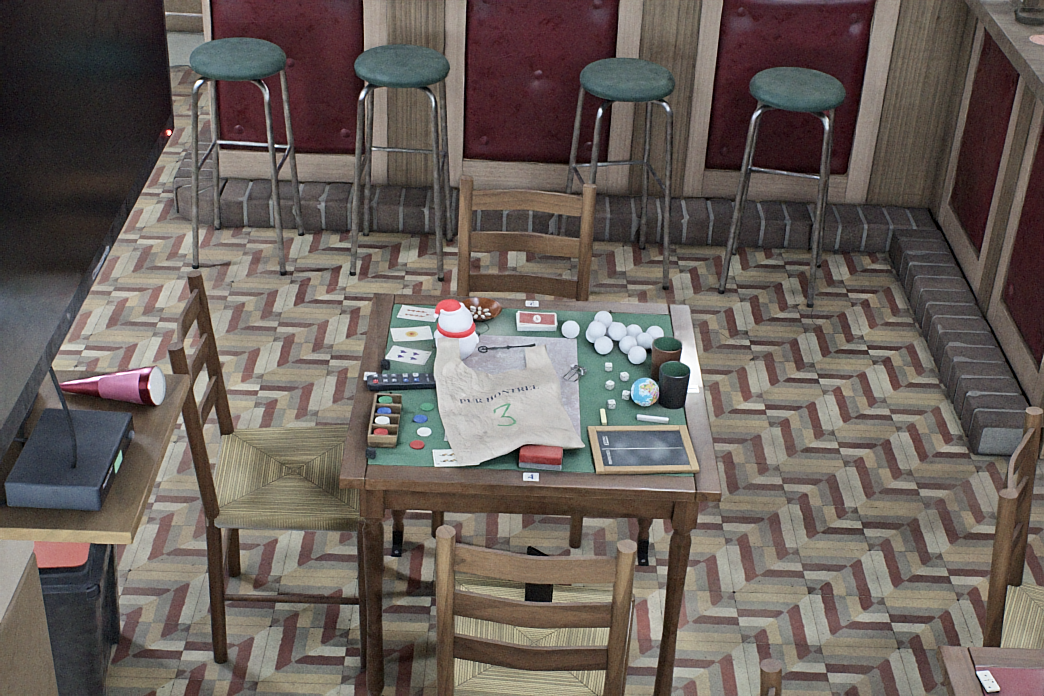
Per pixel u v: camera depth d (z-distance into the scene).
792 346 5.167
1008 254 4.957
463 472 3.194
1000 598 3.041
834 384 4.969
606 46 5.559
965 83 5.500
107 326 5.082
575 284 4.179
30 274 1.651
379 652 3.476
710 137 5.760
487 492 3.176
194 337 5.046
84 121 1.837
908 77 5.613
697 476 3.218
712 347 5.138
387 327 3.693
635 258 5.671
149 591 3.949
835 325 5.303
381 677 3.518
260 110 5.692
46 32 1.674
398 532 4.130
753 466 4.551
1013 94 4.979
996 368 4.879
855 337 5.238
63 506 1.944
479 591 3.308
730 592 4.048
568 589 3.326
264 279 5.408
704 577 4.097
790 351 5.138
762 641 3.887
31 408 2.143
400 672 3.733
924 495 4.463
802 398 4.888
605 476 3.204
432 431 3.321
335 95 5.661
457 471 3.196
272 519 3.503
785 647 3.872
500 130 5.733
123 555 4.069
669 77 5.157
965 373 4.846
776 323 5.297
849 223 5.746
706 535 4.254
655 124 5.713
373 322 3.710
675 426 3.360
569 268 5.579
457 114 5.703
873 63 5.594
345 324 5.163
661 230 5.752
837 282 5.577
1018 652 2.789
